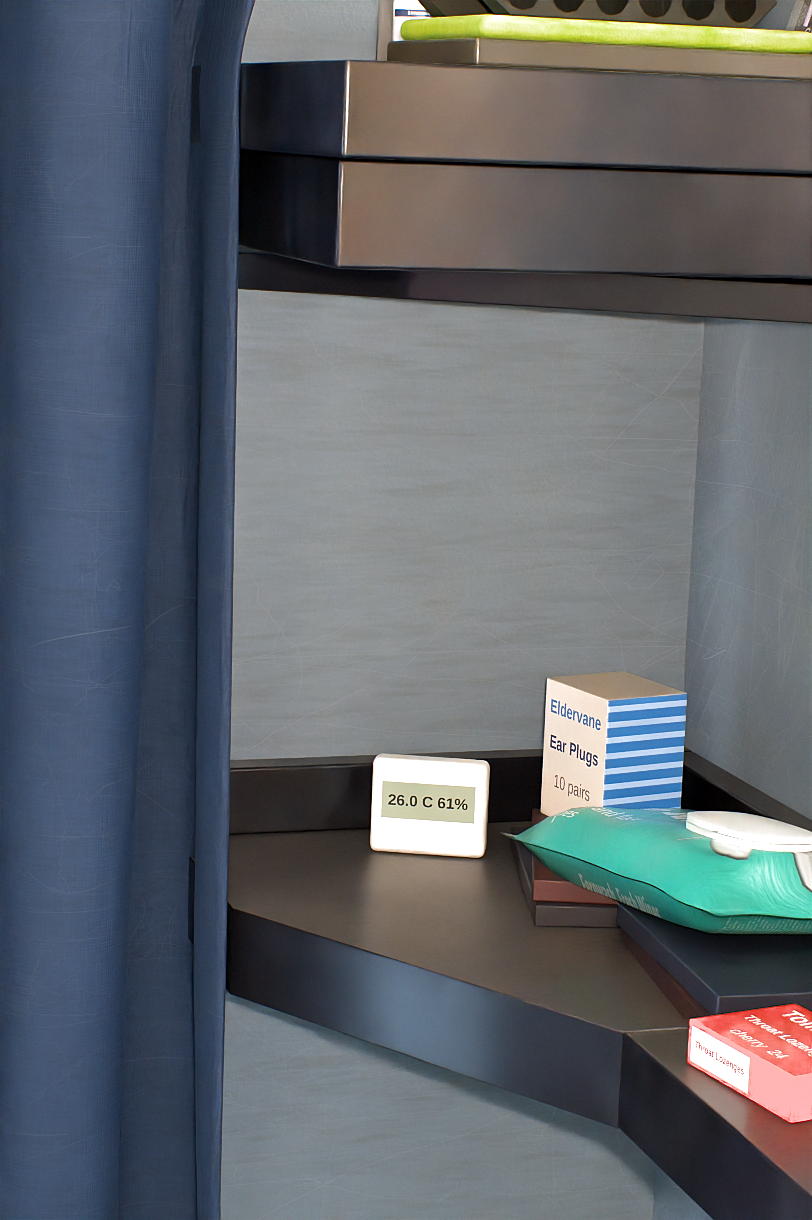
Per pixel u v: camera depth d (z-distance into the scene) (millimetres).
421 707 1493
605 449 1498
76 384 1253
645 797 1397
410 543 1473
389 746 1492
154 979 1423
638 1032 1161
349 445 1452
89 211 1239
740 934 1235
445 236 1165
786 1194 1008
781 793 1419
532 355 1475
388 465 1461
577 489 1497
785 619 1410
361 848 1437
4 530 1293
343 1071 1520
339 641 1471
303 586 1459
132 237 1247
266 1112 1510
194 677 1392
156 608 1394
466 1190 1558
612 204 1185
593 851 1282
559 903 1311
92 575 1269
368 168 1149
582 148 1129
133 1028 1422
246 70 1245
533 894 1313
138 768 1404
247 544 1445
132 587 1283
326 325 1436
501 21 1134
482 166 1164
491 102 1113
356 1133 1530
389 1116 1534
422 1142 1543
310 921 1303
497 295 1370
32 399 1263
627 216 1189
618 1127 1170
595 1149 1579
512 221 1173
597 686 1406
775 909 1196
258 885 1361
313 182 1184
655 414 1503
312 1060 1513
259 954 1311
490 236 1171
